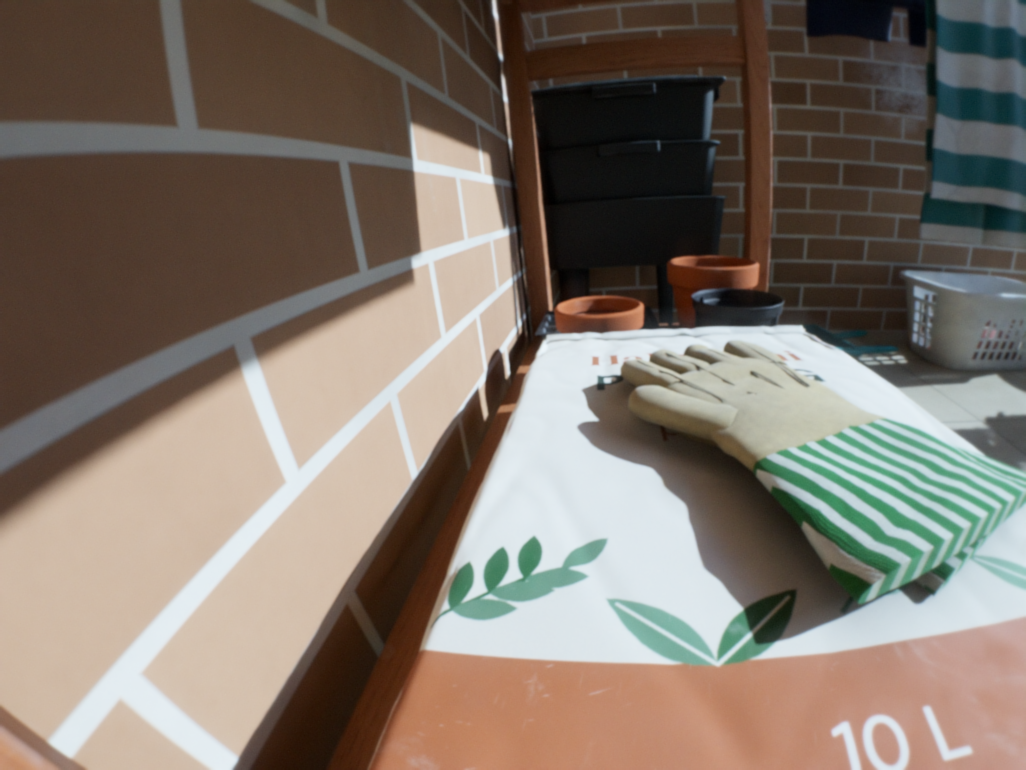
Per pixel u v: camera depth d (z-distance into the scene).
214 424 0.154
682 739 0.095
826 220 1.164
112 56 0.090
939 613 0.105
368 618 0.259
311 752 0.182
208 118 0.137
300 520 0.204
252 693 0.154
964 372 0.904
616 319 0.492
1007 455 0.570
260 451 0.180
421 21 0.333
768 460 0.173
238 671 0.149
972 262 1.076
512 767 0.095
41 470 0.084
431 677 0.125
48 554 0.083
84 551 0.095
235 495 0.163
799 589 0.133
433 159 0.381
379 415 0.291
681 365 0.287
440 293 0.405
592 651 0.127
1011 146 0.577
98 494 0.102
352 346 0.259
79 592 0.091
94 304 0.102
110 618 0.099
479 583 0.163
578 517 0.194
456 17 0.427
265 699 0.160
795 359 0.341
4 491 0.073
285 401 0.198
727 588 0.141
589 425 0.276
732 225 1.244
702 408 0.220
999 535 0.125
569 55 0.609
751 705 0.100
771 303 0.522
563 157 0.759
